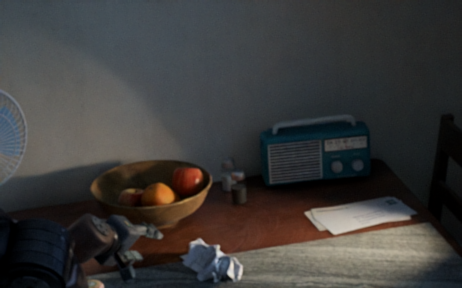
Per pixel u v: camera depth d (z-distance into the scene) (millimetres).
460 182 3654
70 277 2112
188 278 2970
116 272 3019
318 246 3075
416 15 3452
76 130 3360
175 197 3209
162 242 3152
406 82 3513
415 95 3532
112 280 2984
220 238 3152
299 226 3184
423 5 3447
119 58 3319
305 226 3182
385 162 3582
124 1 3271
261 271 2979
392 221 3177
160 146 3425
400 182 3384
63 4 3240
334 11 3399
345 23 3417
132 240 2779
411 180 3618
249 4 3343
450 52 3510
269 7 3358
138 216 3130
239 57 3387
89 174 3409
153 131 3406
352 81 3478
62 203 3421
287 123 3360
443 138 3394
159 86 3367
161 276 2987
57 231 2093
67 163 3386
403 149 3580
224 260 2960
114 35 3295
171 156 3441
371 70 3479
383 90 3506
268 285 2916
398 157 3585
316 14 3391
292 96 3456
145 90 3363
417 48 3485
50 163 3376
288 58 3417
